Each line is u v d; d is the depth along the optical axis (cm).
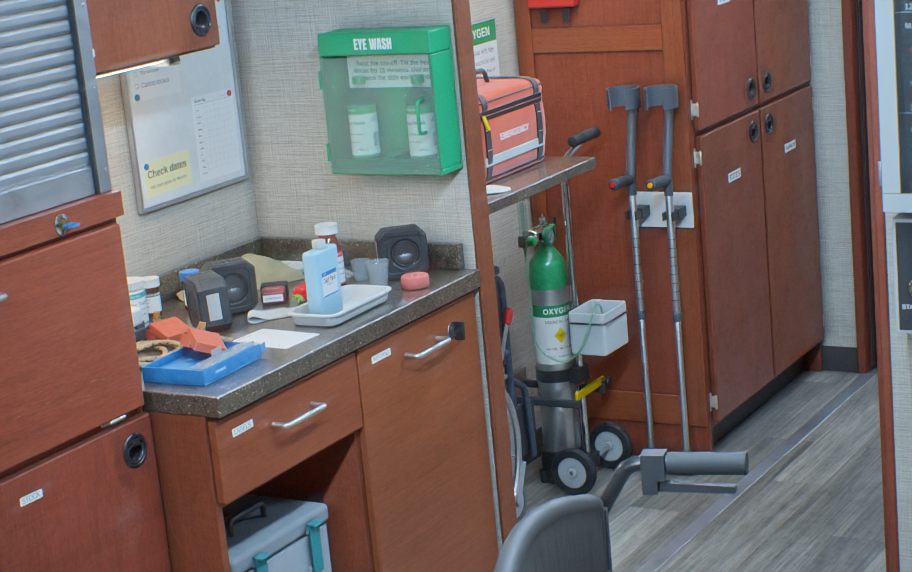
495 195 463.2
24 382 321.4
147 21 362.7
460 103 412.0
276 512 383.7
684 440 547.0
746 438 572.6
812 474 537.1
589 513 267.0
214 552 351.5
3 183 319.4
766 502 519.4
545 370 541.1
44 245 327.0
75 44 331.9
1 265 315.6
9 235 316.8
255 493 404.6
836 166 611.7
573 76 545.3
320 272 382.6
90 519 337.1
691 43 527.2
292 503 388.0
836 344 627.5
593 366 566.5
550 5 538.9
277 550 372.3
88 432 338.7
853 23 598.1
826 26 601.6
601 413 568.5
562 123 551.0
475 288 418.7
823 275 623.6
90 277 334.4
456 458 418.2
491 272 424.4
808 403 599.5
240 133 439.7
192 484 350.0
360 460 389.1
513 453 506.0
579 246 558.5
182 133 421.6
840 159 610.5
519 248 558.6
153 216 416.2
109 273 338.6
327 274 384.9
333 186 434.8
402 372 397.6
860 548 481.8
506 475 434.3
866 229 615.5
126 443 344.2
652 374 557.0
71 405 331.6
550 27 545.0
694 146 534.3
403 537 400.7
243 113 442.2
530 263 536.7
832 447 557.5
